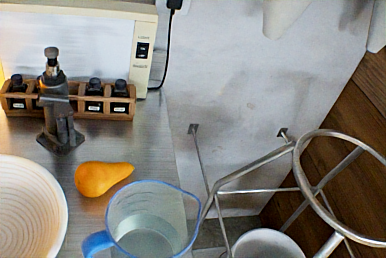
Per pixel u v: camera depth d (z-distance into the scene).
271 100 1.038
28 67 0.641
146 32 0.640
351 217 0.992
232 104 1.019
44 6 0.550
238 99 1.007
